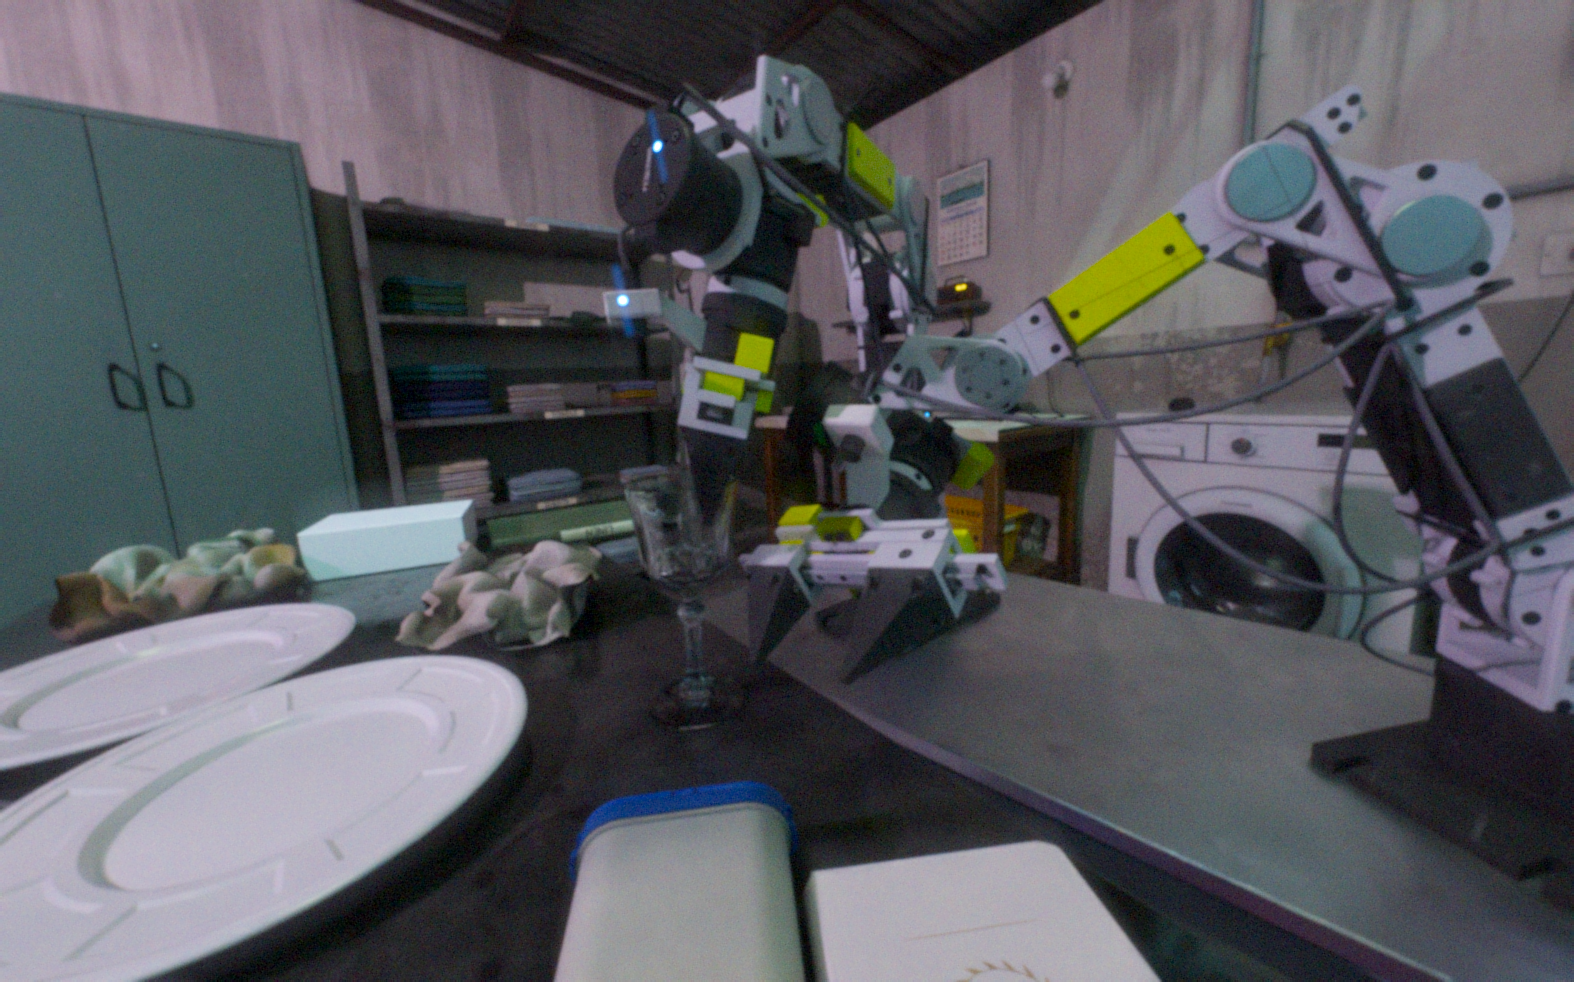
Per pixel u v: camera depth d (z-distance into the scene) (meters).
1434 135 1.445
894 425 0.458
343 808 0.312
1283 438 1.288
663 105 0.303
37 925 0.241
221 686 0.443
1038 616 0.647
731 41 2.453
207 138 1.630
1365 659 0.524
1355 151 1.560
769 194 0.334
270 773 0.344
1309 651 0.543
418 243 2.336
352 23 2.144
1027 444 1.988
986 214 2.453
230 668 0.485
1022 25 2.283
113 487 1.583
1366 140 1.541
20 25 1.685
